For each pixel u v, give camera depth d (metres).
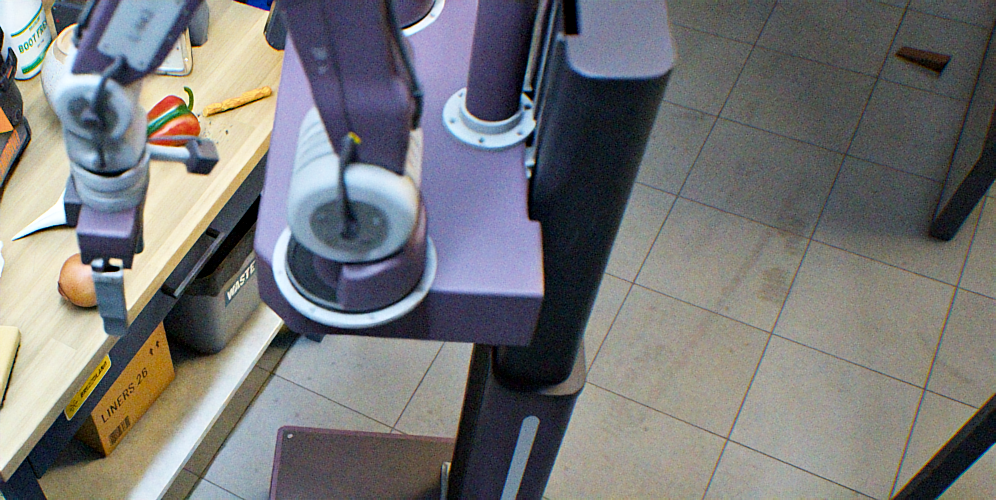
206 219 1.515
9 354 1.357
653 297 2.322
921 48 2.662
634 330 2.279
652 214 2.454
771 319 2.257
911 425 2.082
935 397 2.111
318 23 0.698
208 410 2.020
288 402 2.271
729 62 2.708
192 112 1.539
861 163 2.472
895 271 2.291
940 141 2.484
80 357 1.383
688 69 2.710
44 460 1.454
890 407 2.109
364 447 1.912
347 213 0.817
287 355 2.341
